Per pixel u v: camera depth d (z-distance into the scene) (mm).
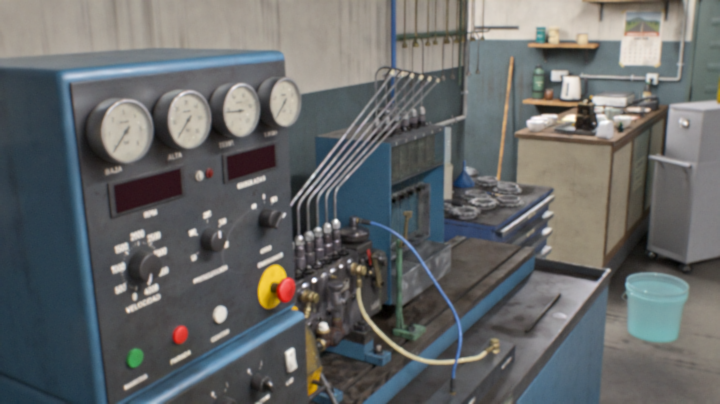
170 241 962
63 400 958
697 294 4385
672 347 3711
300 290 1512
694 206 4590
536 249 3315
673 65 5646
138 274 898
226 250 1060
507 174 6605
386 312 1999
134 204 897
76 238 849
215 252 1040
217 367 1052
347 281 1666
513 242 2934
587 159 4344
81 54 1090
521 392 1739
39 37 1576
